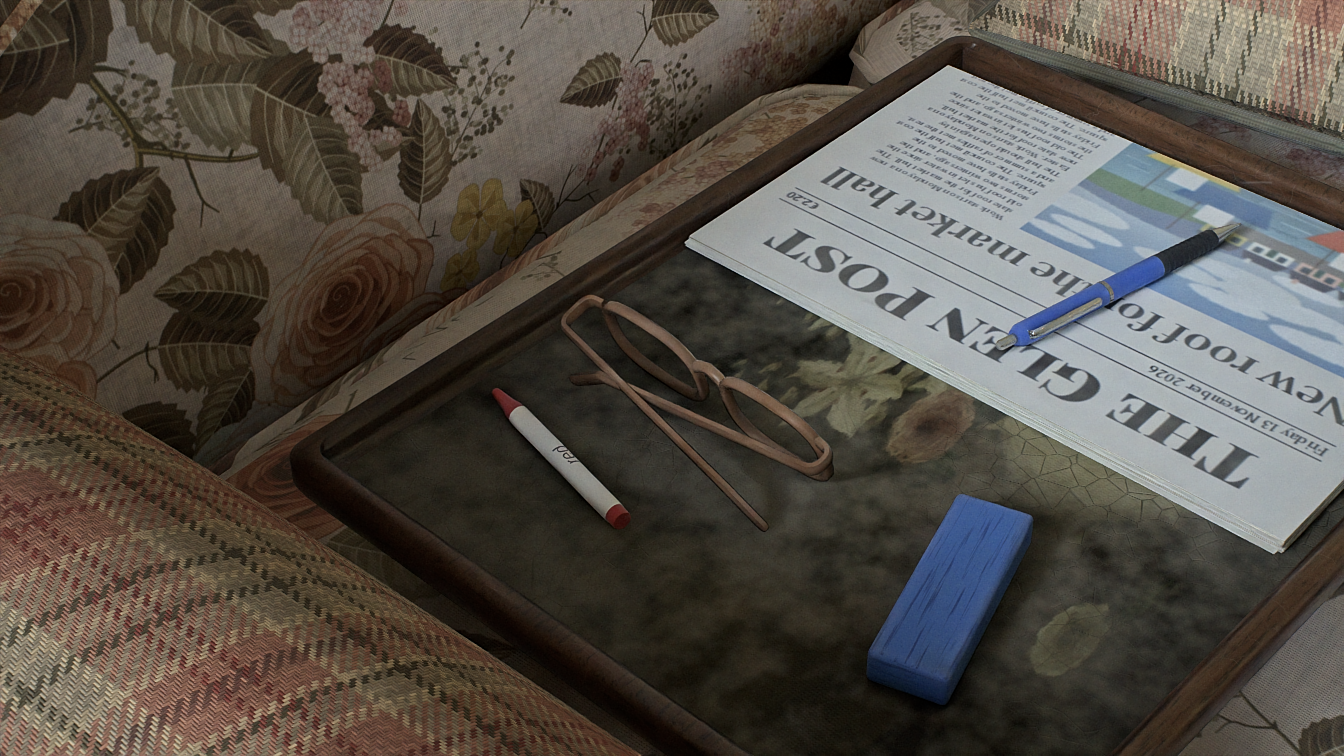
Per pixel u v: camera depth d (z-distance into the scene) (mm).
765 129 1105
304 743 496
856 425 823
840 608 745
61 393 660
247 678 513
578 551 769
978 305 872
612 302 826
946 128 977
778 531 776
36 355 859
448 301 1041
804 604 747
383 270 994
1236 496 779
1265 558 763
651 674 722
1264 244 903
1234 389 827
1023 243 905
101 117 866
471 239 1035
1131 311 867
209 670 514
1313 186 927
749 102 1186
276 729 499
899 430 820
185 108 892
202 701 503
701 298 888
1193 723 691
